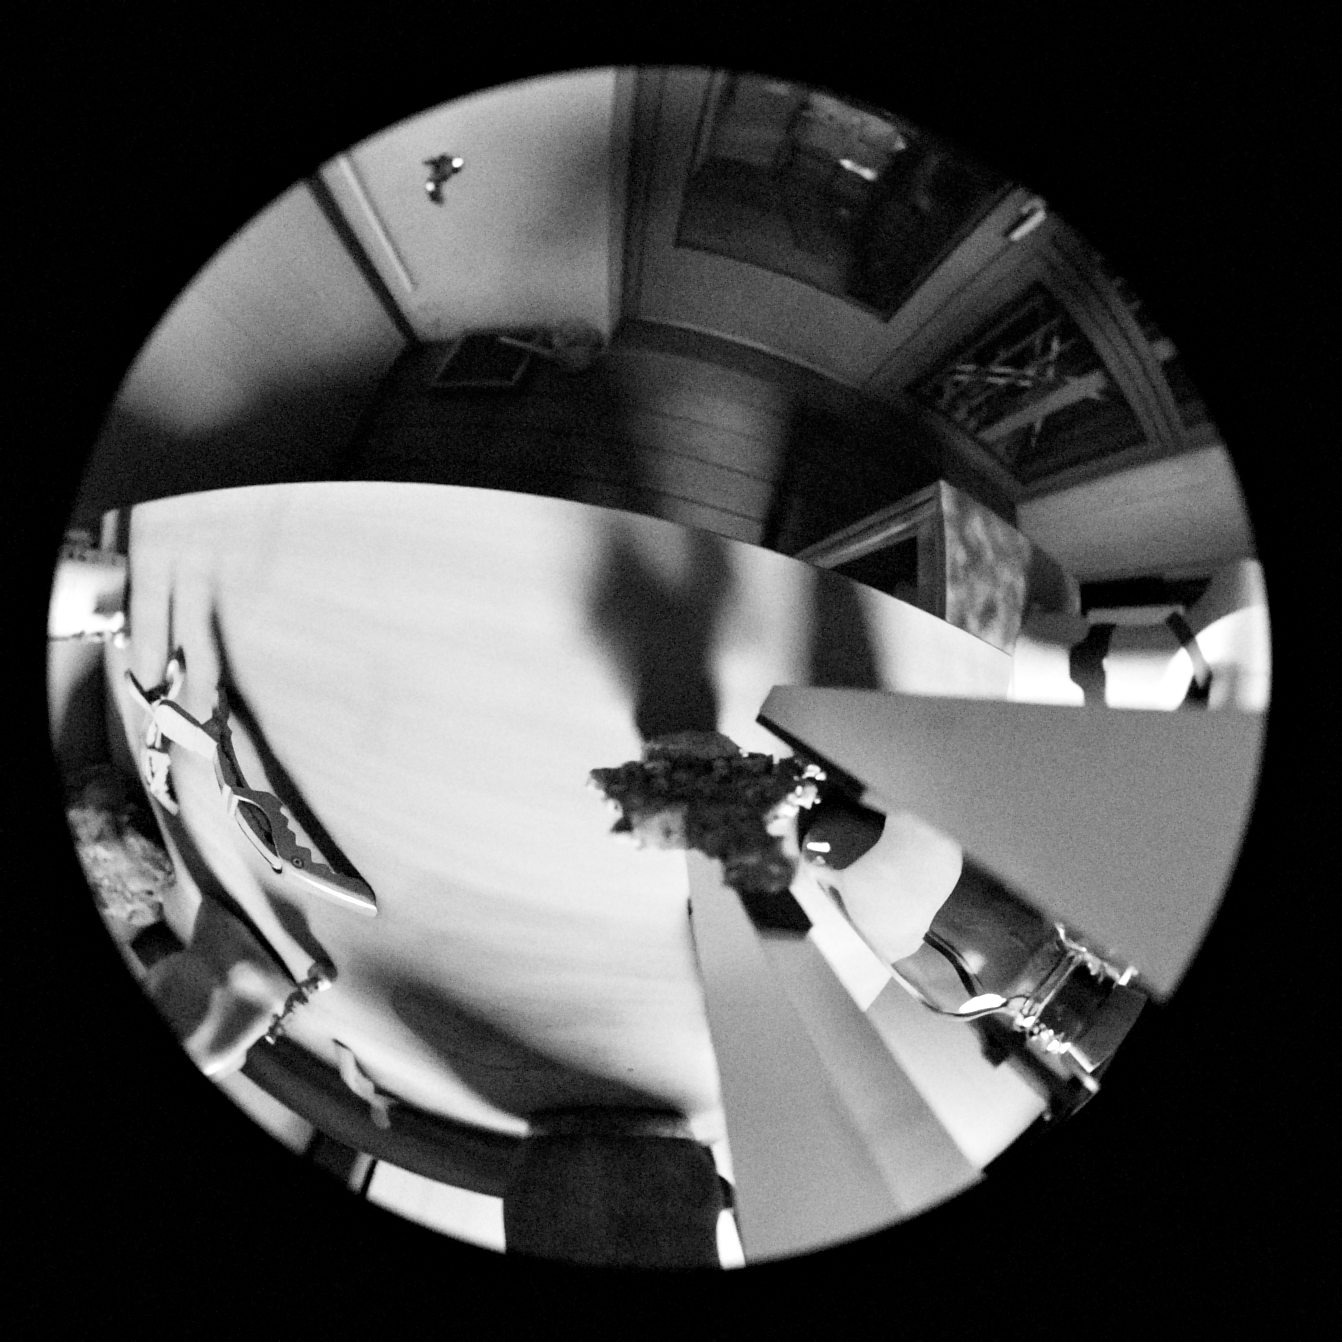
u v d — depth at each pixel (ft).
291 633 0.253
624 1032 0.315
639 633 0.293
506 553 0.278
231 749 0.207
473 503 0.272
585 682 0.290
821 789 0.317
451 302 2.047
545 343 2.823
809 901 0.325
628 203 1.245
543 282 1.961
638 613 0.292
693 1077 0.336
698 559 0.295
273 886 0.253
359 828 0.271
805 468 3.185
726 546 0.297
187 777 0.222
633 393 2.970
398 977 0.280
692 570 0.295
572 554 0.284
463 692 0.280
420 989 0.284
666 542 0.291
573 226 1.300
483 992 0.293
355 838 0.271
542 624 0.284
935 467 3.377
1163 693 0.344
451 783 0.282
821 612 0.308
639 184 1.021
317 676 0.261
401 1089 0.281
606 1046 0.314
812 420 3.172
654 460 3.033
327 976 0.235
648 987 0.313
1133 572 2.228
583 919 0.300
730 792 0.189
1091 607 4.074
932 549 1.061
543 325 2.601
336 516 0.254
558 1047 0.307
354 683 0.267
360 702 0.268
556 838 0.294
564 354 2.582
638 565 0.290
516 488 2.918
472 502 0.272
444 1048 0.290
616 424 2.974
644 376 2.969
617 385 2.948
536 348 2.586
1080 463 1.977
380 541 0.263
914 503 1.142
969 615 0.999
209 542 0.219
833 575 0.308
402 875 0.279
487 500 0.273
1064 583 1.099
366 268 1.083
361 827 0.272
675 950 0.312
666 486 3.057
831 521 3.237
